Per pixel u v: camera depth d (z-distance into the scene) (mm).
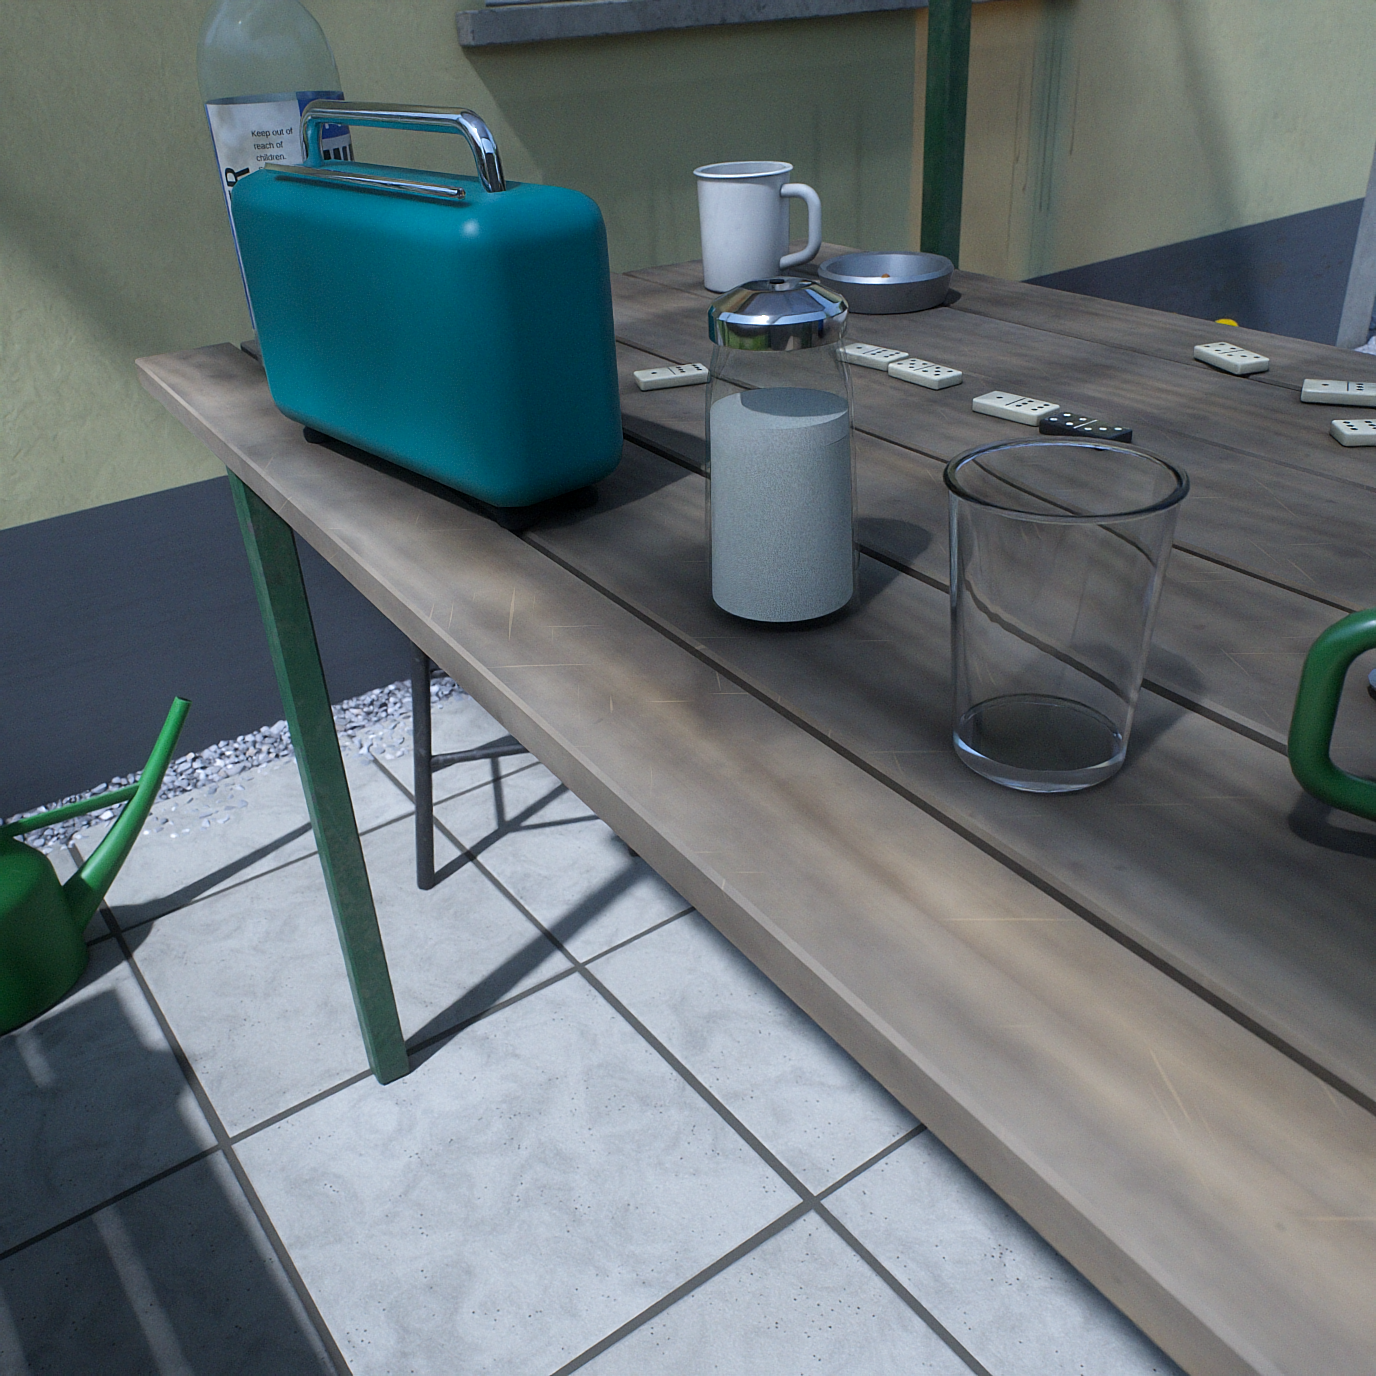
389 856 1658
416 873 1591
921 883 382
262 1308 1097
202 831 1730
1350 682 470
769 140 2105
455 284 573
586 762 452
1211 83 2699
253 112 830
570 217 585
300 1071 1336
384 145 1743
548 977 1444
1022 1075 315
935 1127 324
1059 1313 1055
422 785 1539
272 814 1757
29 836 1749
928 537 607
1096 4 2421
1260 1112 301
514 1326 1071
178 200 1619
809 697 483
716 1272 1107
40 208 1534
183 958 1502
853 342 923
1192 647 499
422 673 1490
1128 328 922
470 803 1756
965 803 418
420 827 1560
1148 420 742
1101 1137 297
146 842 1714
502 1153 1230
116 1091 1325
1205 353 831
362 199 621
